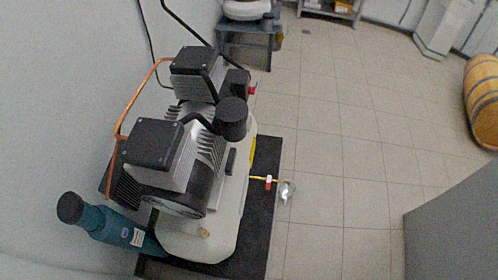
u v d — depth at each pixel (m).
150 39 0.744
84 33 0.425
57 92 0.386
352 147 1.349
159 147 0.383
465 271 0.525
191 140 0.467
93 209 0.404
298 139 1.362
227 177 0.737
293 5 2.422
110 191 0.486
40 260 0.320
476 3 1.589
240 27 1.422
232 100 0.511
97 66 0.517
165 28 0.855
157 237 0.640
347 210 1.126
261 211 1.013
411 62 1.995
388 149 1.354
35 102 0.320
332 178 1.228
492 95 1.103
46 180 0.375
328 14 2.162
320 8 2.199
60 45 0.356
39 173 0.351
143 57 0.752
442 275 0.645
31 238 0.305
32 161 0.328
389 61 1.941
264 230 0.964
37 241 0.323
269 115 1.454
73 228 0.469
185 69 0.515
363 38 2.146
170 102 1.072
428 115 1.565
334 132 1.405
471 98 1.366
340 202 1.150
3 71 0.211
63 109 0.417
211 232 0.628
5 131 0.242
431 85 1.810
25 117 0.296
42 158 0.360
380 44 2.119
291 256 0.991
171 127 0.408
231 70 0.737
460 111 1.649
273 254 0.994
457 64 2.192
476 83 1.313
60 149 0.423
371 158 1.310
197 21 1.176
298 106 1.511
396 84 1.742
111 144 0.654
